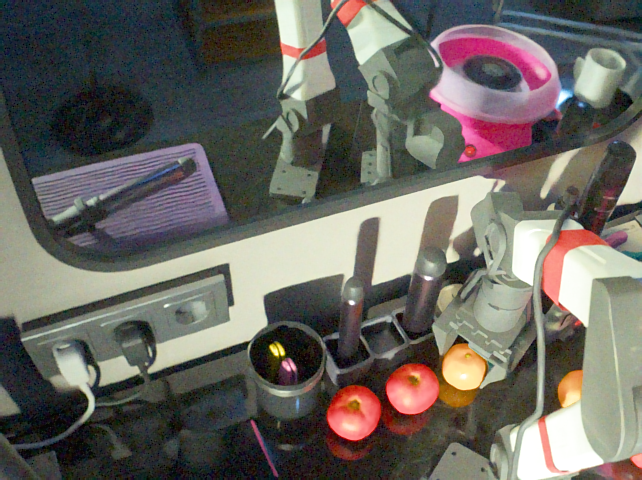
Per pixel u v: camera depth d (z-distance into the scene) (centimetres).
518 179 89.2
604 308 42.5
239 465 68.1
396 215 79.5
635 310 42.5
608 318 42.0
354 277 69.3
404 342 81.9
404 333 82.2
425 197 80.2
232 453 68.9
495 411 81.8
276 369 71.6
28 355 59.1
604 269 47.3
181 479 64.9
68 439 63.7
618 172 85.4
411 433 76.9
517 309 72.2
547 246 54.2
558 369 88.6
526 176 89.8
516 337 78.1
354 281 68.8
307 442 72.7
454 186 82.0
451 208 85.1
